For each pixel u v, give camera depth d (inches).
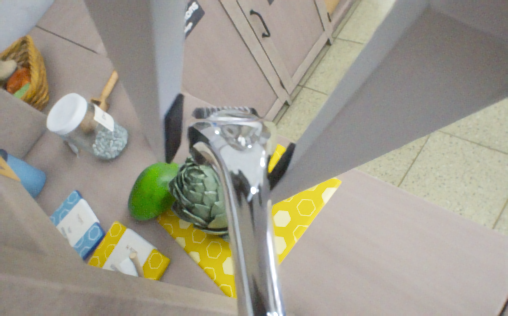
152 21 2.43
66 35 36.91
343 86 2.77
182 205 15.61
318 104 61.55
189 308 7.45
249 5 45.84
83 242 22.13
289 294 15.75
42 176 27.14
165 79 3.28
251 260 3.27
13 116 28.14
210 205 14.92
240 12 45.18
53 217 24.42
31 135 29.71
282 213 17.60
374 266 14.77
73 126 21.36
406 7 1.99
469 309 12.81
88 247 21.76
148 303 6.35
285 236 17.01
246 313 3.02
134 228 21.33
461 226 14.06
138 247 20.03
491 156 46.28
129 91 3.45
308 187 3.82
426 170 49.00
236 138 4.06
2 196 7.04
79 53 33.97
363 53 2.58
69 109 21.76
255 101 55.16
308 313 15.07
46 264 5.08
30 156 29.73
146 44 2.69
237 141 4.01
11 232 6.39
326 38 62.33
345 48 64.38
